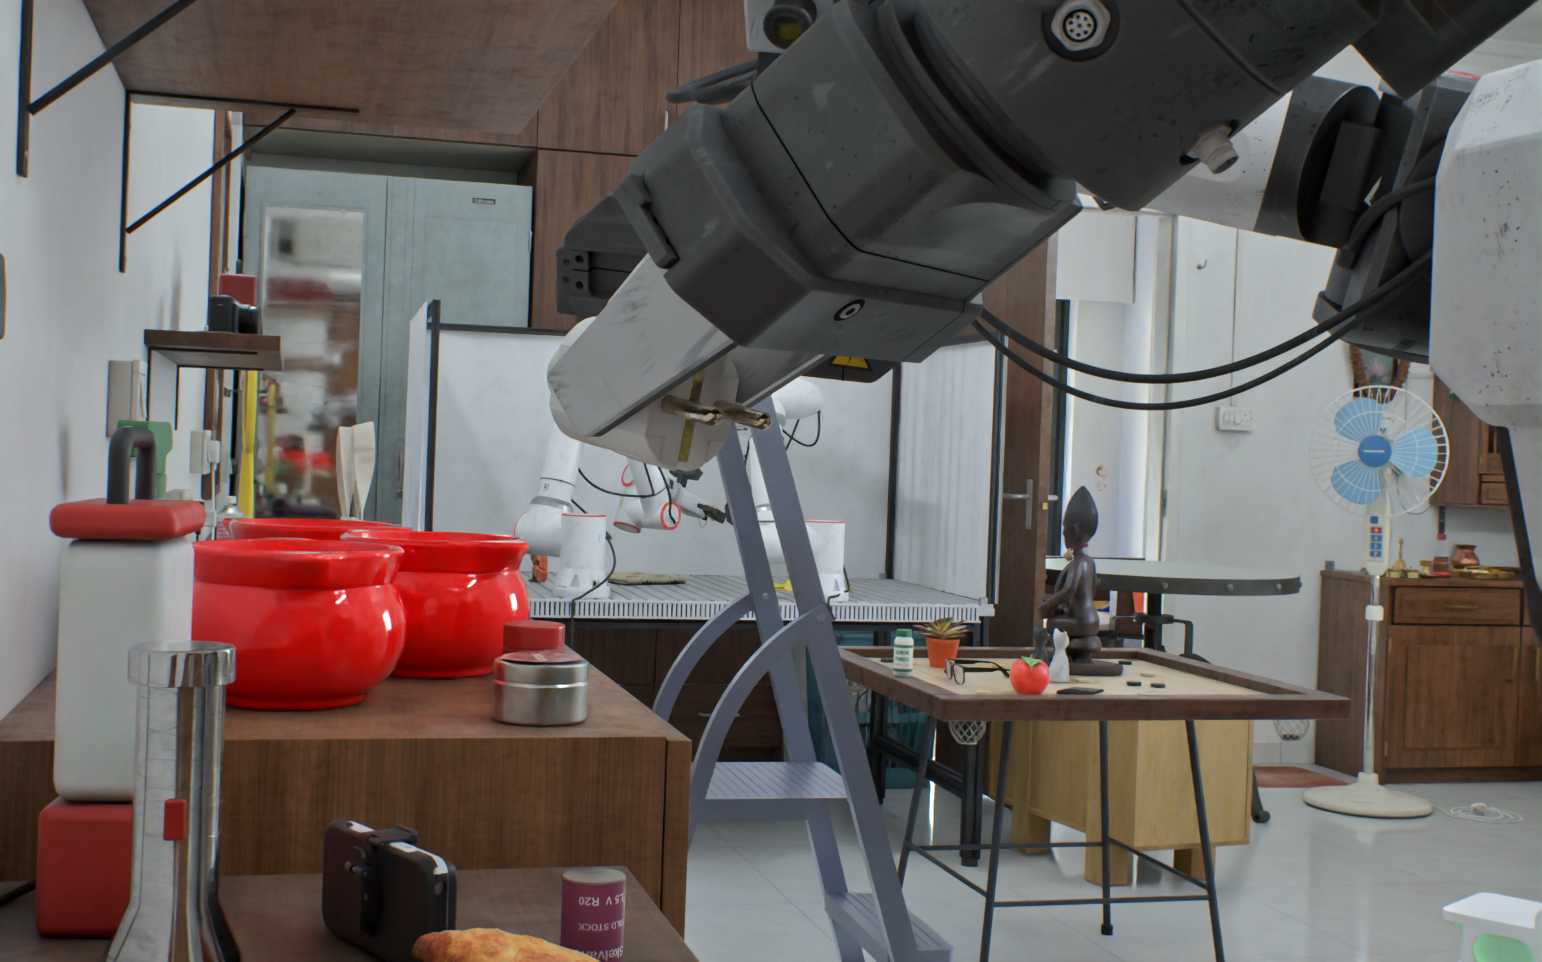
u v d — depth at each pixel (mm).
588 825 1242
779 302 391
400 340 5745
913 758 5161
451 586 1491
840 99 387
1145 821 4446
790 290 389
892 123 380
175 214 2758
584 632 5895
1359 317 904
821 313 406
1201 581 5339
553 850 1236
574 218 5864
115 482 983
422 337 4499
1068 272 10238
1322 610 6597
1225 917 4300
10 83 1170
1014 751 4984
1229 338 6513
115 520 974
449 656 1498
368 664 1316
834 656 2391
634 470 4686
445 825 1216
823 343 423
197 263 3404
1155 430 6553
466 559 1498
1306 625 6614
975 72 370
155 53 1726
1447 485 6631
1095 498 10441
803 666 6113
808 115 391
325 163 6209
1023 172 397
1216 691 3666
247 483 3698
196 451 3375
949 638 3956
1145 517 10163
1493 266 764
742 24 6001
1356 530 6662
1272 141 927
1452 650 6250
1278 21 358
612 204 566
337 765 1197
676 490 4894
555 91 5842
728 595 4713
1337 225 957
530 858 1232
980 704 3269
